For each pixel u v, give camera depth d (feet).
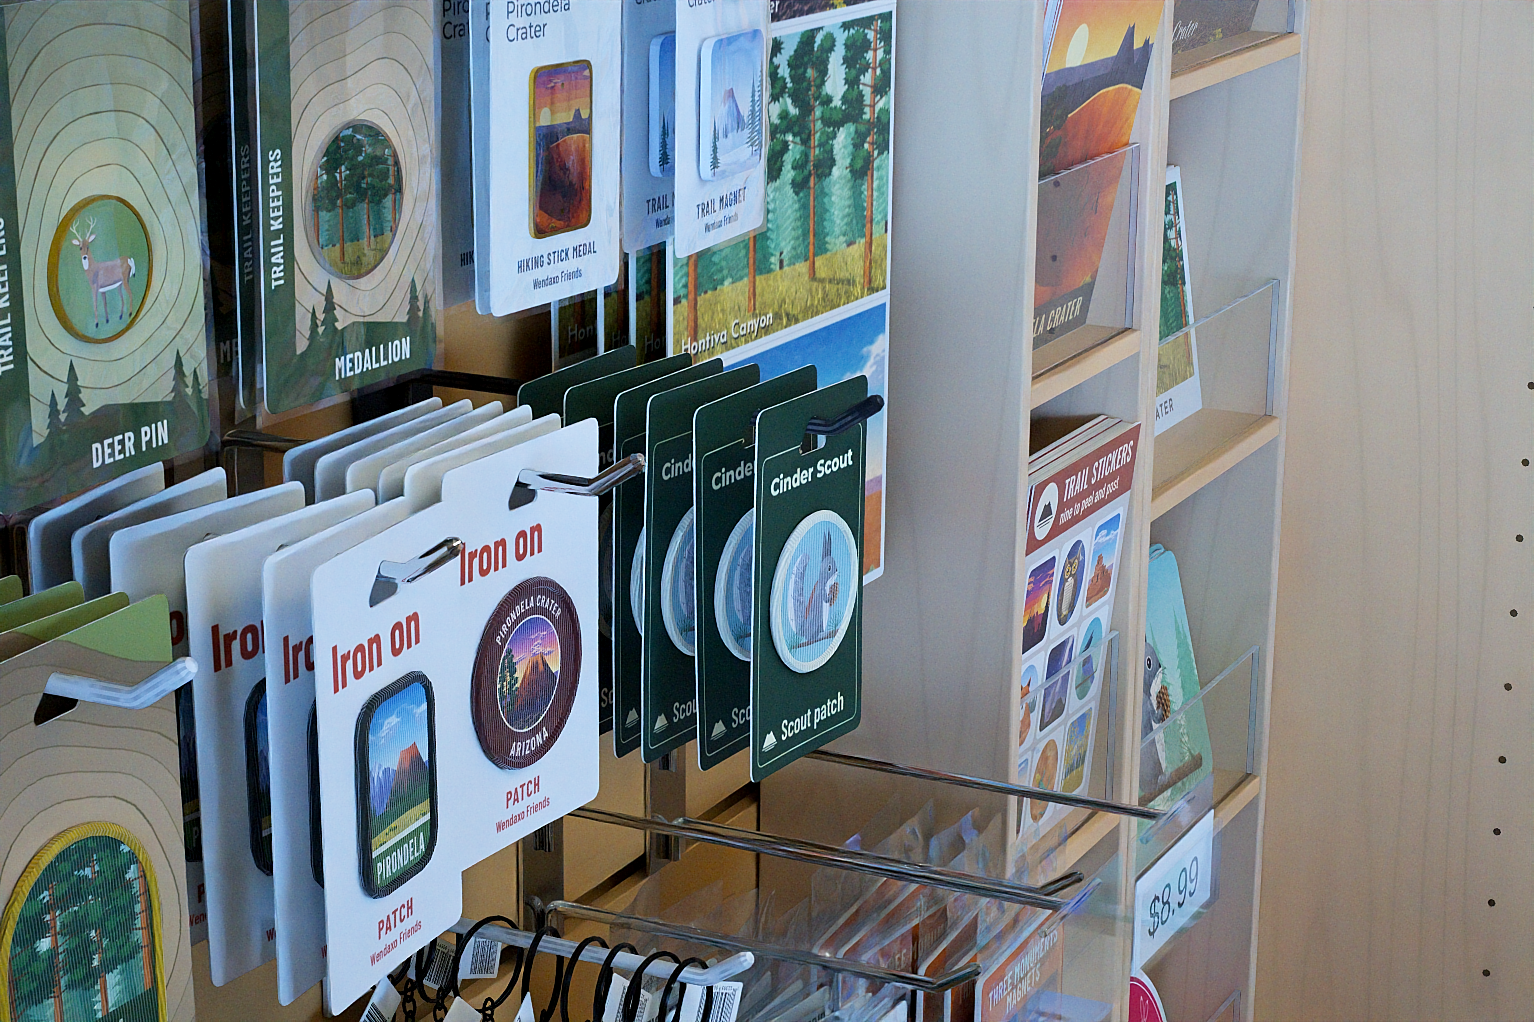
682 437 2.742
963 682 3.579
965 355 3.482
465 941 2.898
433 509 2.354
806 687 2.783
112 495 2.424
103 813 2.110
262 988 2.862
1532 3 4.081
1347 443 4.335
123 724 2.117
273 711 2.254
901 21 3.422
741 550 2.749
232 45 2.092
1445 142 4.175
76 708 2.071
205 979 2.780
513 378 3.116
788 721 2.764
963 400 3.496
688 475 2.761
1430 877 4.430
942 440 3.519
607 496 2.797
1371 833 4.455
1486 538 4.277
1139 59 3.658
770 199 3.152
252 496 2.392
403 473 2.498
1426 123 4.180
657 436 2.704
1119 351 3.724
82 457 1.962
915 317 3.498
